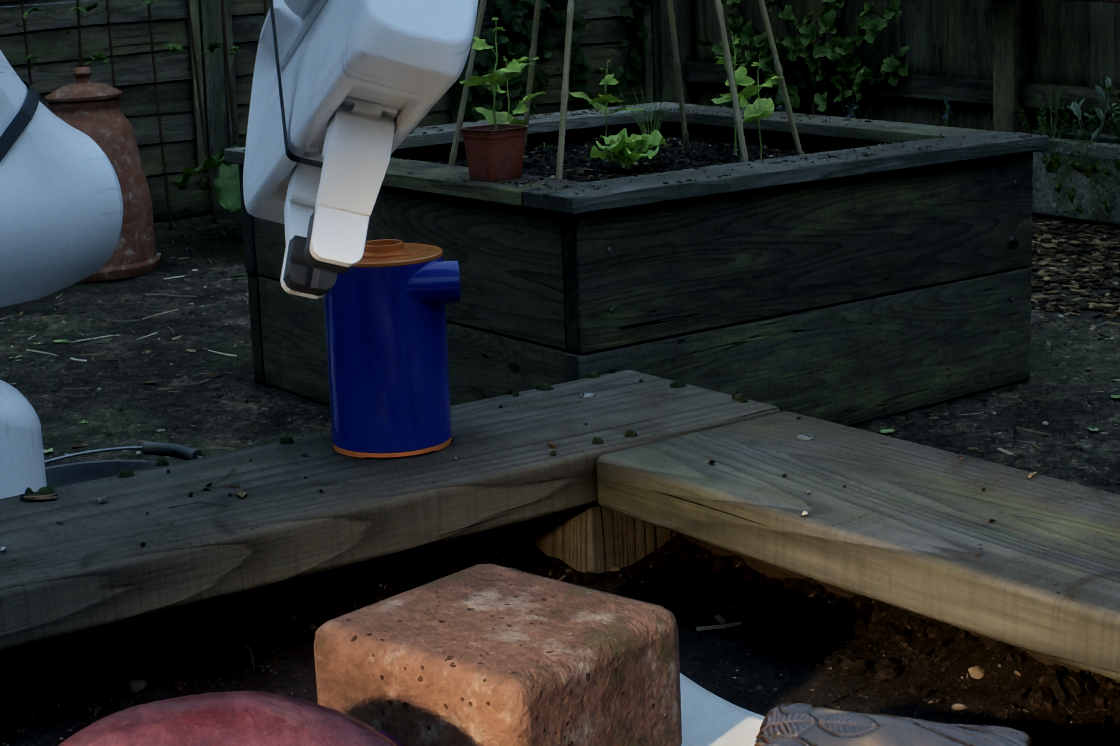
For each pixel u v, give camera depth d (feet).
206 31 20.421
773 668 2.792
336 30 2.088
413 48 1.954
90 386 12.957
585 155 13.099
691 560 3.219
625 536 3.224
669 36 23.814
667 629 2.406
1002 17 19.551
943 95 20.563
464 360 10.847
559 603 2.451
